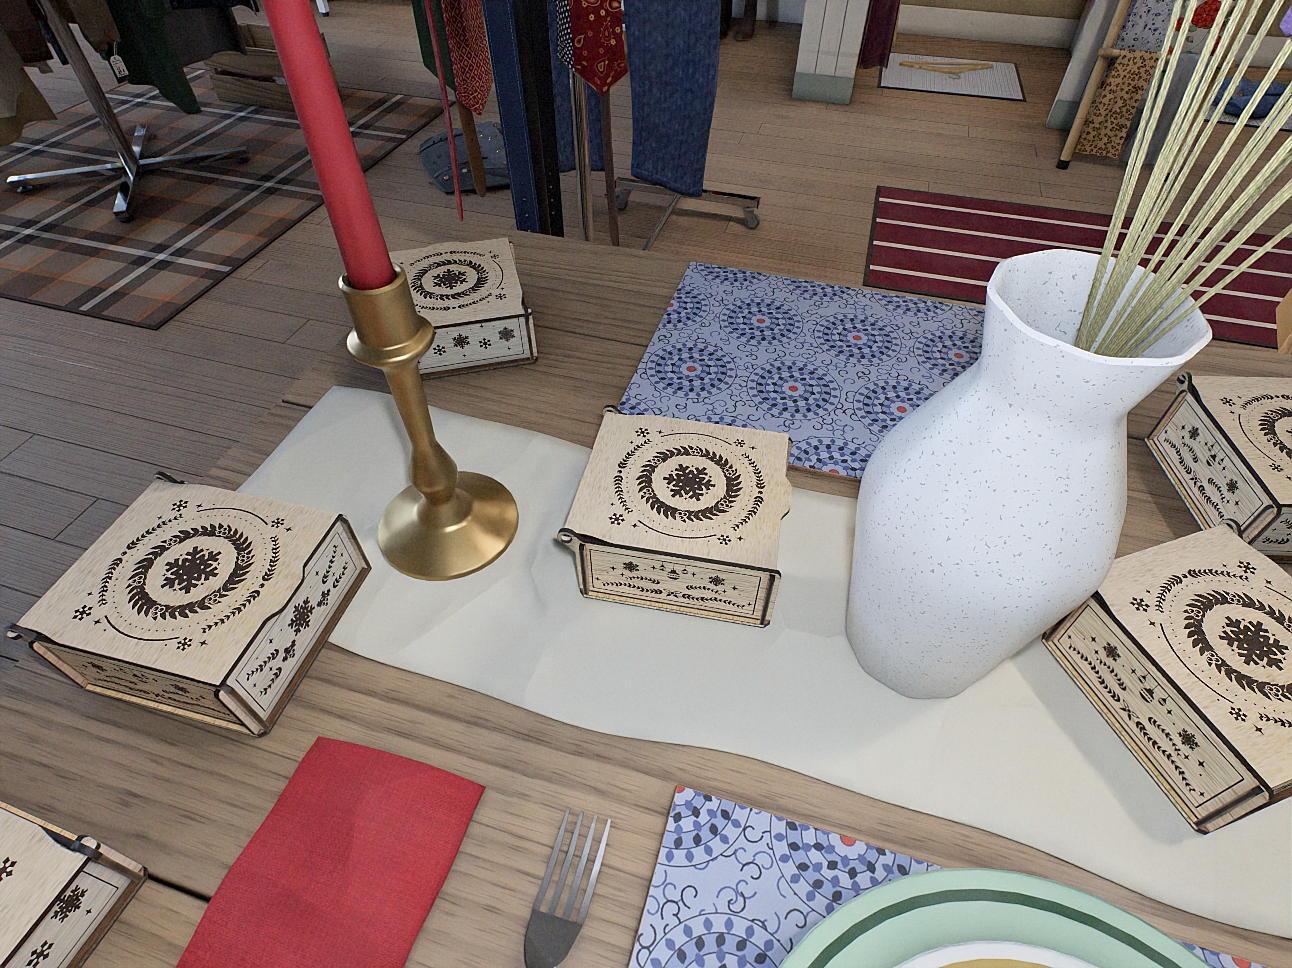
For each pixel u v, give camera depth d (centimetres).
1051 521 27.1
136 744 37.4
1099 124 247.0
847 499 49.2
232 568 38.3
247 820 34.9
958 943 29.3
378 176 249.4
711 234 223.3
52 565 135.4
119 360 178.1
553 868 33.3
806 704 39.0
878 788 36.0
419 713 38.6
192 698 36.6
